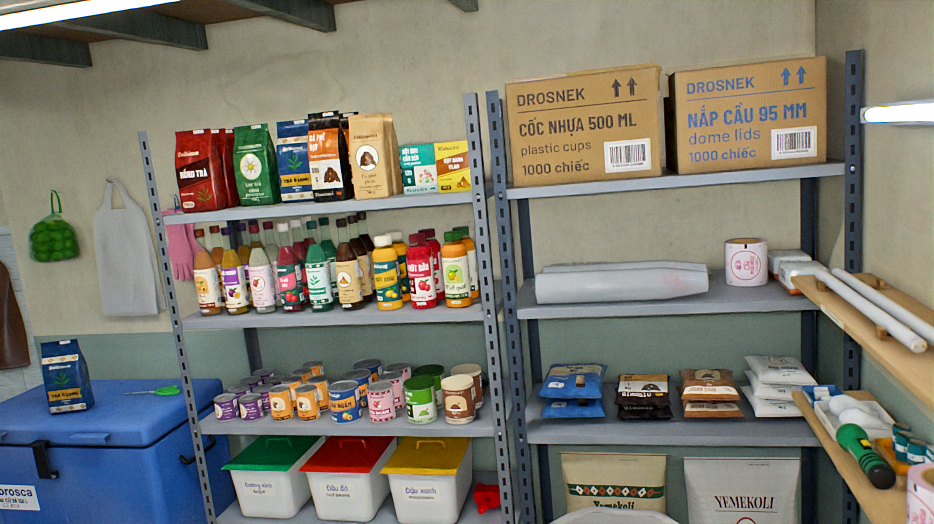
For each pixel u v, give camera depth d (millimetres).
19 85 2739
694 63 2164
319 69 2445
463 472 2361
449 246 2058
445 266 2072
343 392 2213
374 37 2378
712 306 1868
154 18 2234
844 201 1881
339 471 2279
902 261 1506
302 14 2143
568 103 1881
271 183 2246
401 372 2340
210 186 2197
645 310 1911
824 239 2090
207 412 2612
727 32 2125
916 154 1405
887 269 1596
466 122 1914
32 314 2956
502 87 2314
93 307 2875
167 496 2371
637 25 2180
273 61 2478
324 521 2356
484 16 2280
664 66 2186
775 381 1966
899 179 1499
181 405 2469
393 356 2607
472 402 2151
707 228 2256
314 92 2467
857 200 1730
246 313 2291
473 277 2172
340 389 2226
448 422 2159
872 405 1635
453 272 2062
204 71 2547
